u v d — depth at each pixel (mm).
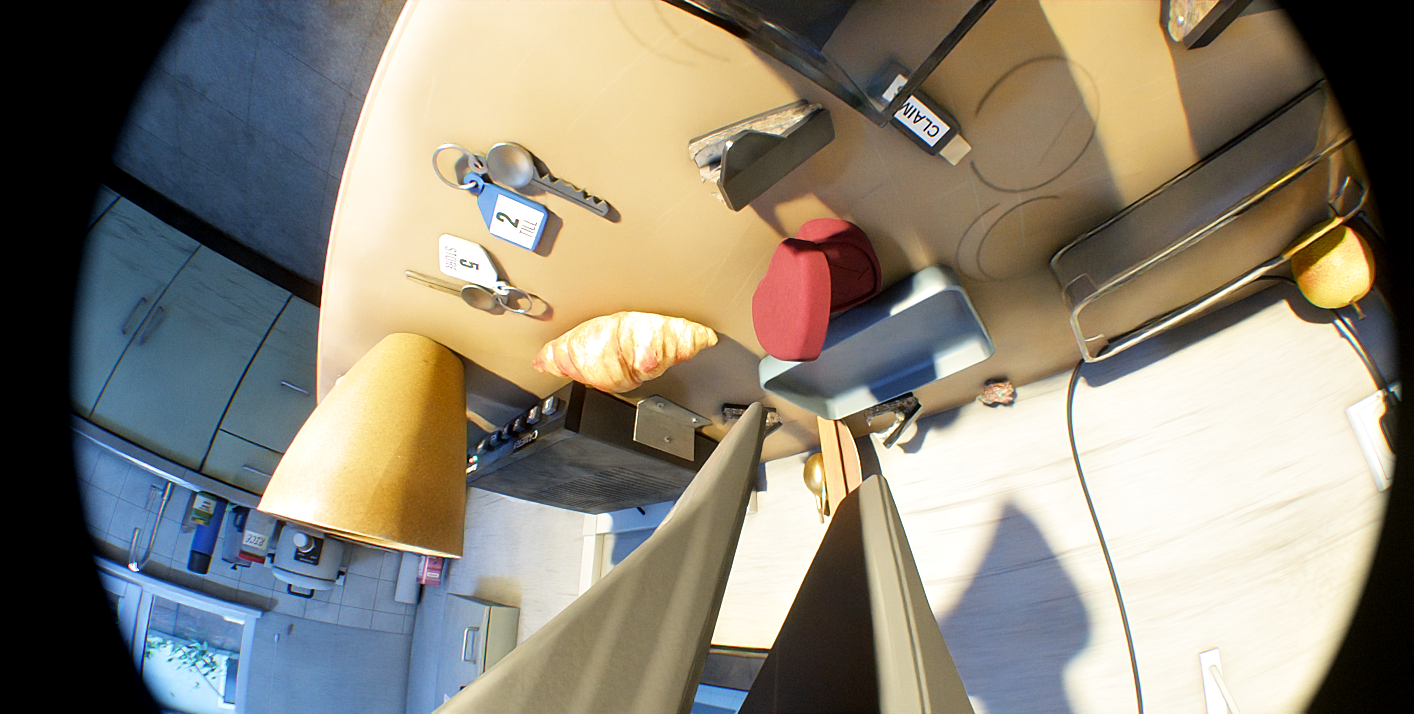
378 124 120
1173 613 189
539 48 110
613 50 115
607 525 664
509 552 920
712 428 418
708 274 220
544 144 145
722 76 127
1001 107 129
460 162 146
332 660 964
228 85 402
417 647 1195
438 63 106
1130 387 284
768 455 502
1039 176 156
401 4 442
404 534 177
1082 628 236
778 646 67
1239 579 159
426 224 172
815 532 444
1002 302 243
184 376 576
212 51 315
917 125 134
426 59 103
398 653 1202
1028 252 201
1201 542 195
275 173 652
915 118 131
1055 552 279
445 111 124
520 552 880
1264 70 68
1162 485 236
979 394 369
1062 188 160
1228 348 223
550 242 193
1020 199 170
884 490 69
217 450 630
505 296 224
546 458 347
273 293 871
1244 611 145
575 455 339
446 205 164
